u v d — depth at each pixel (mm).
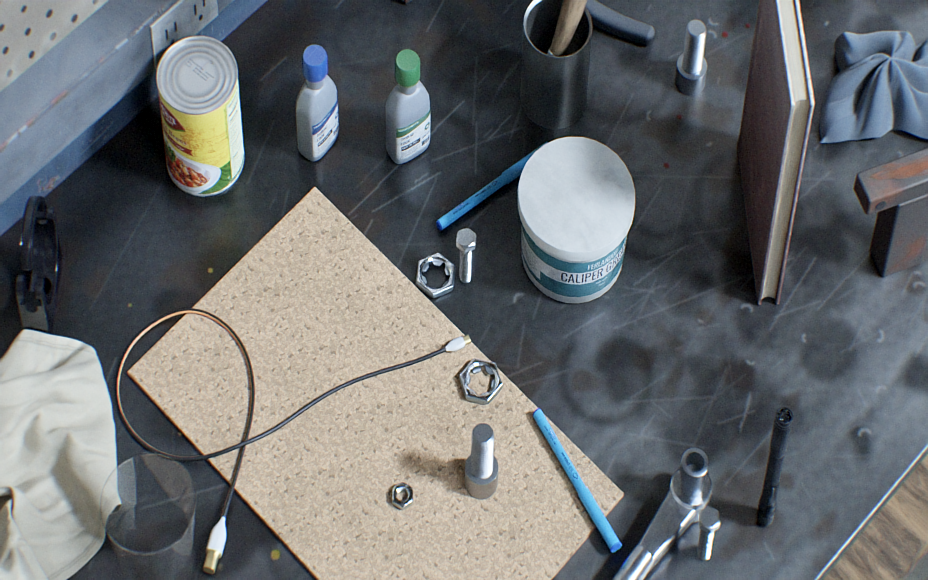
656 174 2219
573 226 2092
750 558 2017
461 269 2139
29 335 2089
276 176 2208
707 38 2303
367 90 2261
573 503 2035
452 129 2240
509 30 2302
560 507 2033
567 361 2113
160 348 2105
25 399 2029
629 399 2094
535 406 2083
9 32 2036
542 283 2135
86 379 2064
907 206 2096
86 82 2106
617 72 2279
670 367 2112
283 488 2036
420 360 2100
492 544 2014
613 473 2056
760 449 2072
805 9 2324
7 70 2060
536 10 2214
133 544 2010
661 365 2113
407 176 2211
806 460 2067
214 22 2261
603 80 2274
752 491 2050
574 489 2042
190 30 2186
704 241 2182
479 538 2016
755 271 2153
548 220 2094
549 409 2087
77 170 2206
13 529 1977
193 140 2139
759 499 2046
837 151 2237
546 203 2104
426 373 2098
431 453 2057
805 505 2044
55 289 2118
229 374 2093
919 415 2093
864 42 2266
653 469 2059
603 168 2124
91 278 2146
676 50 2294
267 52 2281
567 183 2115
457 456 2056
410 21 2305
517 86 2268
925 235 2141
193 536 2016
